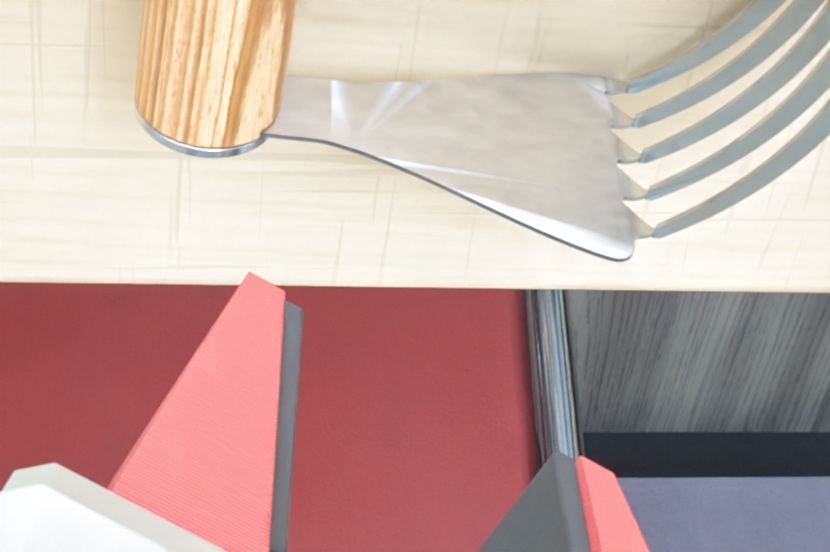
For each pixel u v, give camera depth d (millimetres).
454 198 395
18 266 399
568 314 598
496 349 590
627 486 1546
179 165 382
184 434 111
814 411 1677
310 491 569
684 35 368
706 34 368
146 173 383
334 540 563
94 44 358
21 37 355
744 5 364
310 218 396
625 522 138
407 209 396
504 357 589
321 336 592
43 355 584
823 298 1568
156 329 591
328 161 385
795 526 1535
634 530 138
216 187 387
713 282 420
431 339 591
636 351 1597
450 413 581
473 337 592
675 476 1646
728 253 414
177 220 393
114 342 588
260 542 106
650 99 379
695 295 1552
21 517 74
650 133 386
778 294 1560
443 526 566
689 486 1553
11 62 359
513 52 368
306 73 367
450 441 577
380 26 360
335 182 389
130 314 592
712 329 1585
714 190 400
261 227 397
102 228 393
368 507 568
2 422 573
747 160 394
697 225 407
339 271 408
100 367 584
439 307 596
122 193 386
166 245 398
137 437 574
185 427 112
